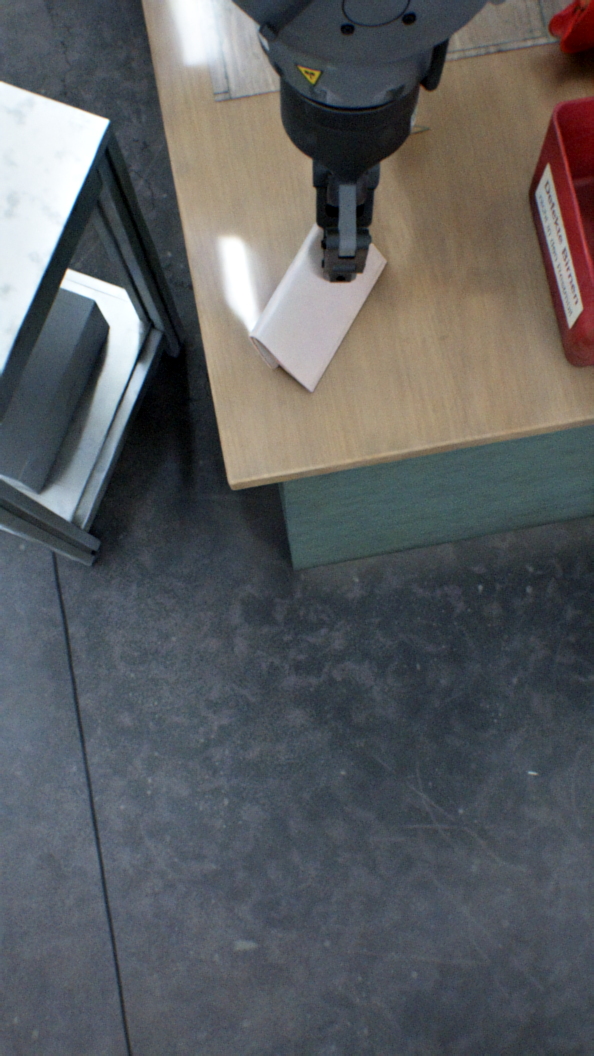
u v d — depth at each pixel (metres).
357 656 1.455
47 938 1.404
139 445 1.502
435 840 1.418
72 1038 1.385
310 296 0.658
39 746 1.441
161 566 1.476
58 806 1.429
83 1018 1.388
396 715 1.443
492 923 1.402
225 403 0.687
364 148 0.524
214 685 1.451
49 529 1.216
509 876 1.410
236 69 0.721
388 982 1.392
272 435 0.684
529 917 1.402
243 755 1.437
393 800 1.426
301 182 0.709
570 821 1.420
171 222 1.551
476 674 1.450
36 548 1.481
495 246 0.701
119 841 1.421
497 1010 1.385
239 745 1.439
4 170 0.909
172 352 1.476
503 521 1.325
